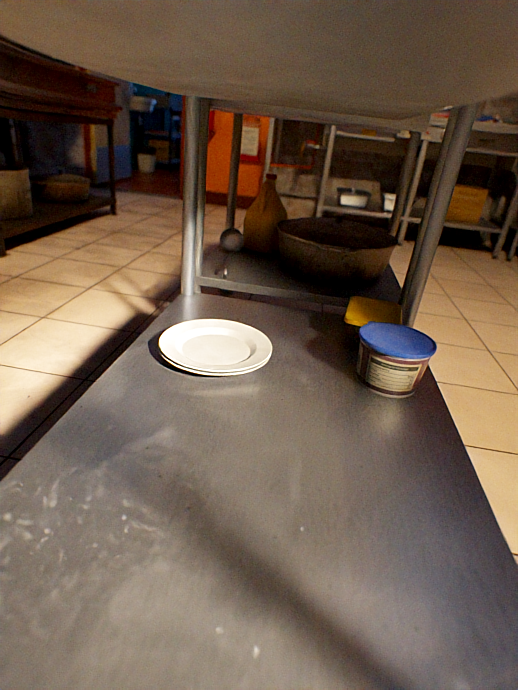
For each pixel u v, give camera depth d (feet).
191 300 4.069
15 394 3.648
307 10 0.647
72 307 5.348
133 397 2.573
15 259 6.703
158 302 5.806
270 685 1.323
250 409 2.592
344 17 0.660
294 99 2.384
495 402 4.424
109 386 2.648
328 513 1.948
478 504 2.101
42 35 1.345
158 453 2.169
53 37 1.328
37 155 13.258
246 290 4.519
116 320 5.158
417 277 3.812
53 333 4.691
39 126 12.882
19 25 1.290
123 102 14.589
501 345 5.788
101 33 1.091
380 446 2.419
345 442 2.415
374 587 1.647
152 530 1.764
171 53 1.231
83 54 1.572
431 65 0.947
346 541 1.823
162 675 1.316
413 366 2.760
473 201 10.611
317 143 12.072
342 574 1.682
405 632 1.509
